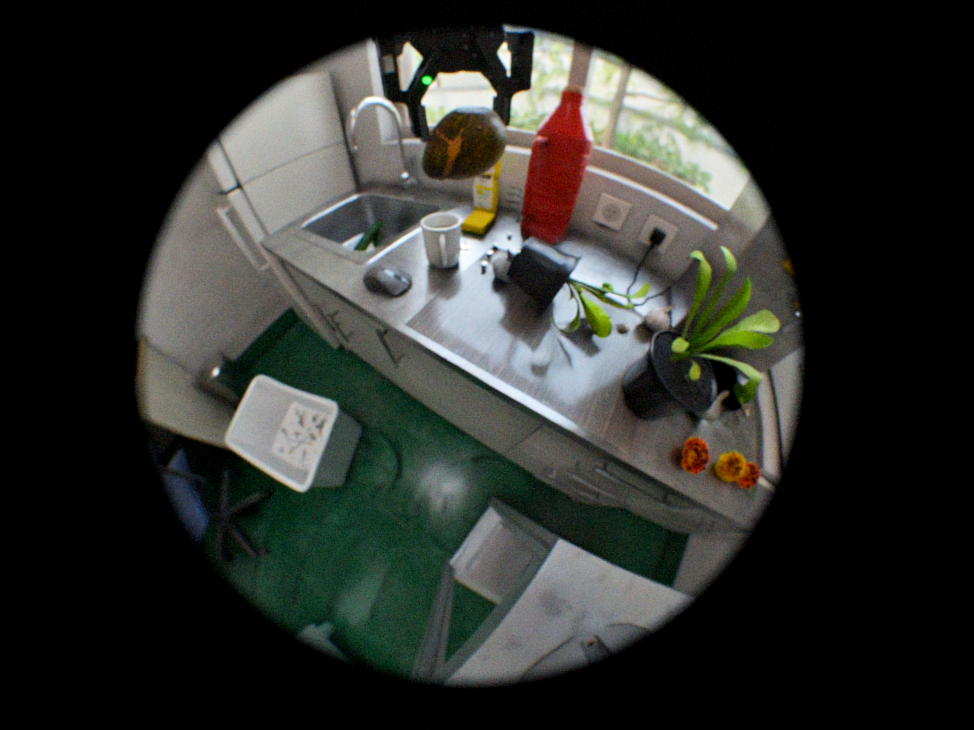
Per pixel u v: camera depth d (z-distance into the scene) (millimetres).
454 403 687
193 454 873
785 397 249
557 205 424
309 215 684
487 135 146
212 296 840
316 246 538
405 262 475
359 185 896
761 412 276
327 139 597
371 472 982
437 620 317
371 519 860
